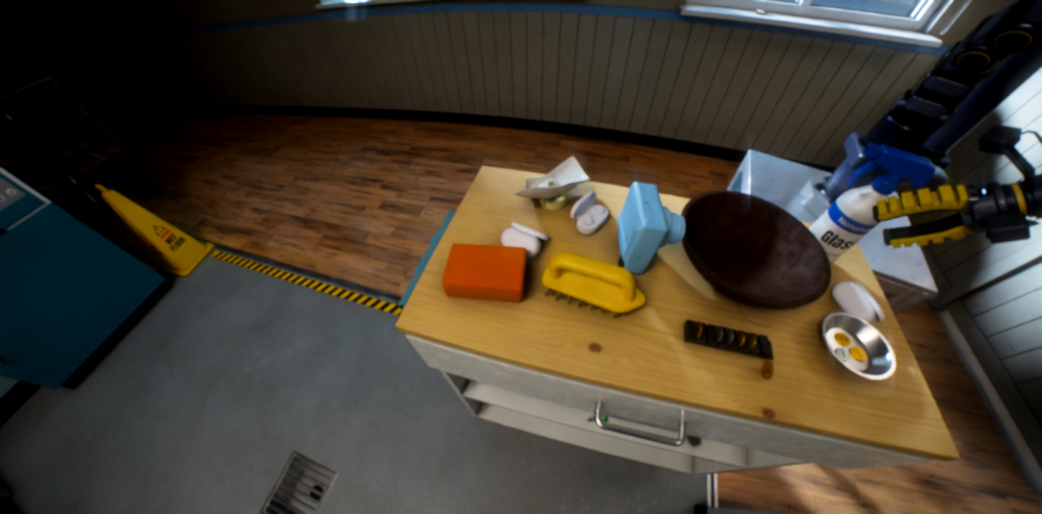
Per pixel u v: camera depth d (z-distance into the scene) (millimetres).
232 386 1325
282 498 1108
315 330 1496
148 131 3294
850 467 440
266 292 1657
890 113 538
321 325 1513
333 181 2262
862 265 511
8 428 1203
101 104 2984
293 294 1640
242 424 1219
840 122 1725
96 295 1340
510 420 1103
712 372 419
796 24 1388
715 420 423
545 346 463
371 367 1370
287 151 2614
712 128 2045
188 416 1240
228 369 1378
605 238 585
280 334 1489
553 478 1071
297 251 1839
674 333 461
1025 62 407
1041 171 1006
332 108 2892
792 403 382
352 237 1882
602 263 447
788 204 748
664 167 2145
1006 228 238
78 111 2669
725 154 2155
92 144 2883
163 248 1656
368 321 1517
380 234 1882
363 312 1550
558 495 1036
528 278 539
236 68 2789
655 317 479
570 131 2424
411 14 2028
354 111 2853
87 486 1058
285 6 2187
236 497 1047
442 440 1172
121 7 2539
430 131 2606
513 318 495
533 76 2162
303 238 1906
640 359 440
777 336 443
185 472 1099
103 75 2942
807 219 712
